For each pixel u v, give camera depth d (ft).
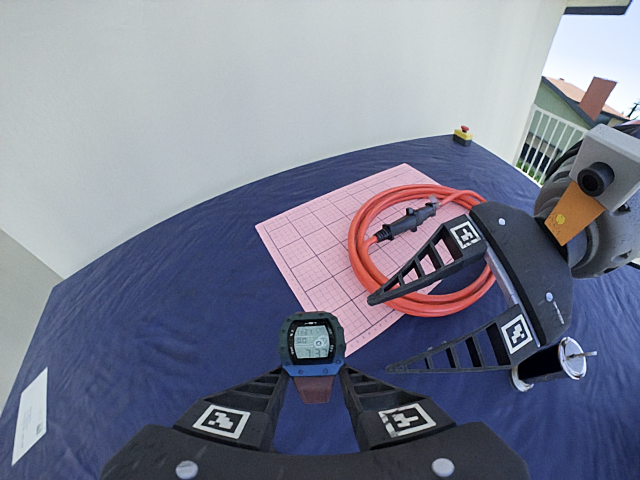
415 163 1.830
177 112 1.277
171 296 1.042
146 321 0.916
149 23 0.635
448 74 2.063
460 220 0.428
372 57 1.623
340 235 1.260
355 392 0.272
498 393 0.501
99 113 0.845
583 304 0.583
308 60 1.459
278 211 1.472
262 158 1.982
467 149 2.127
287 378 0.373
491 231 0.360
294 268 1.127
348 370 0.396
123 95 0.894
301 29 1.201
